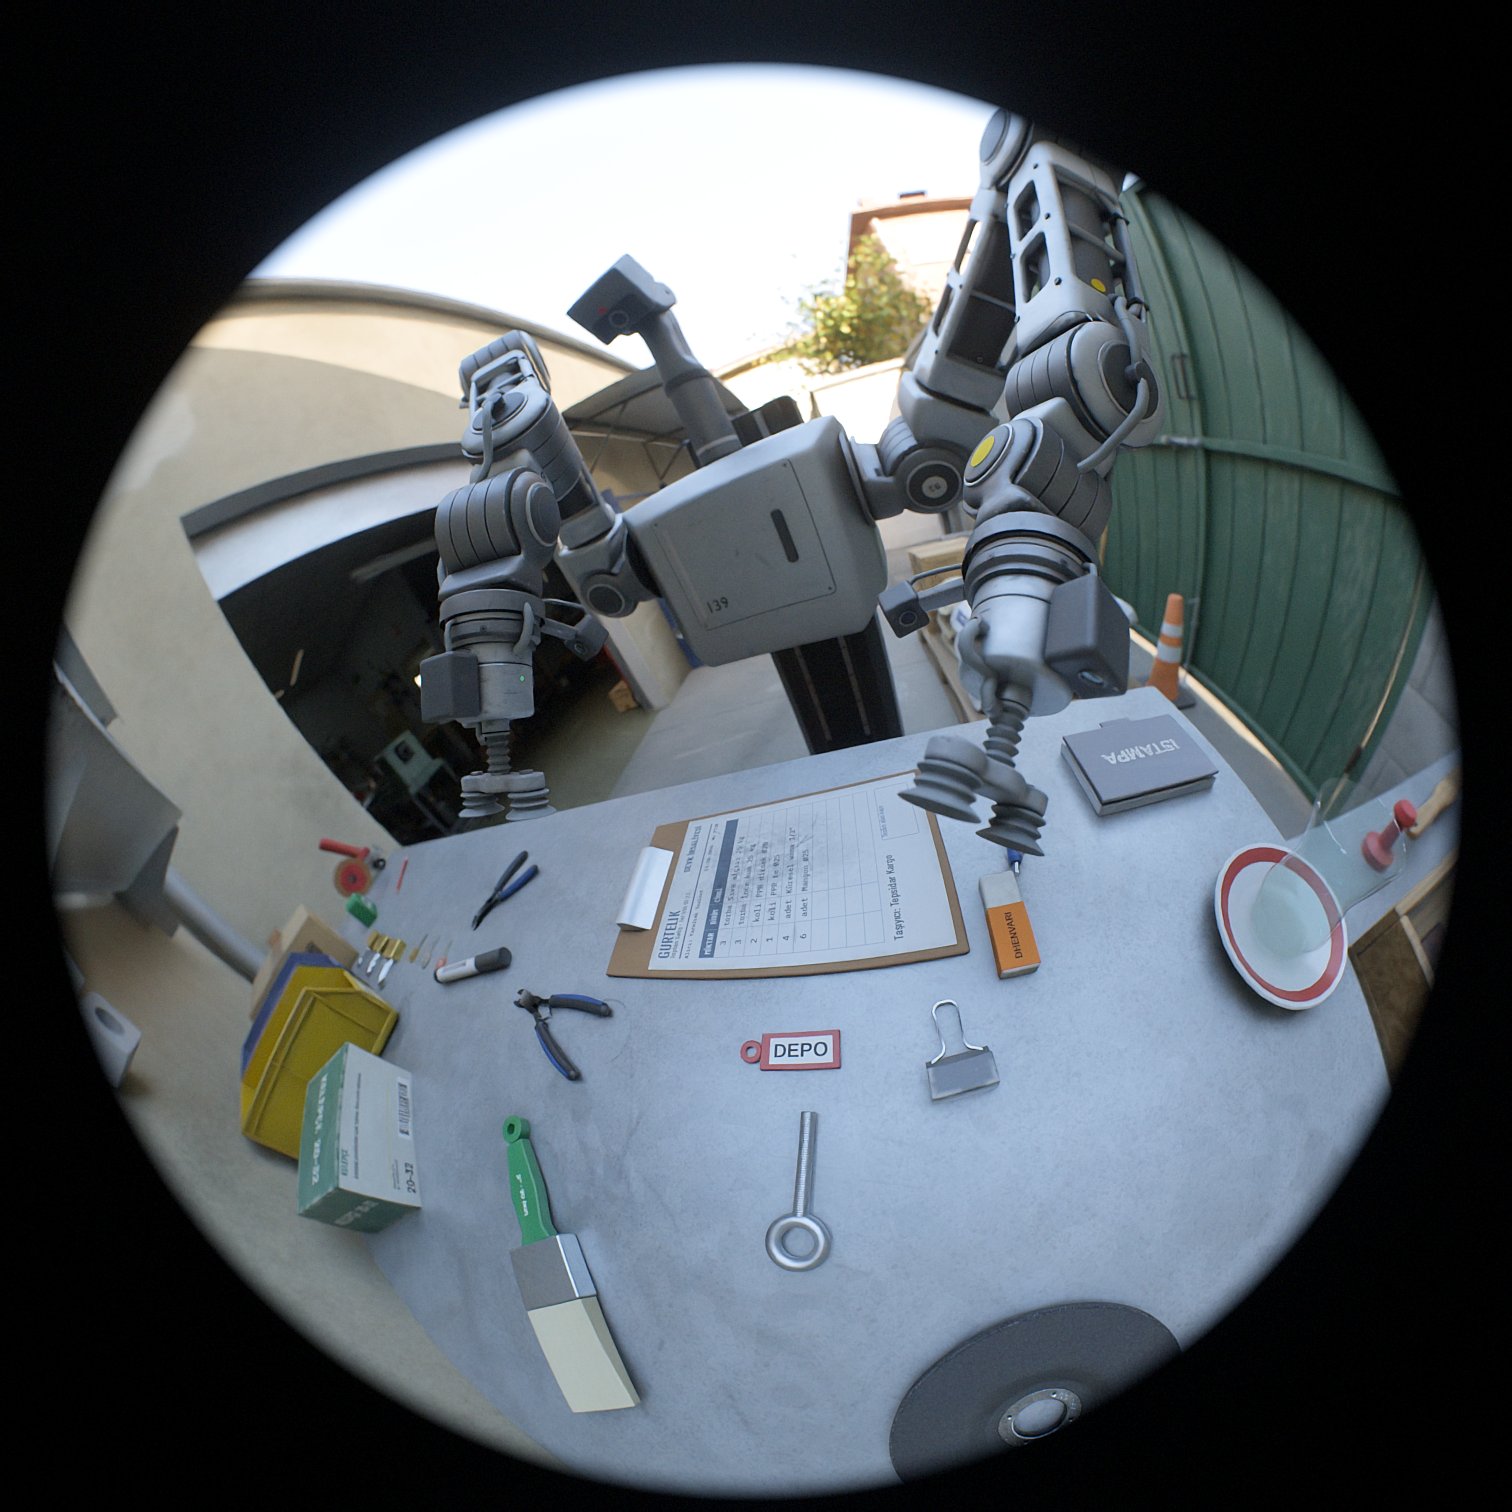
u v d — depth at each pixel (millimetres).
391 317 606
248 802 555
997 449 126
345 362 528
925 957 192
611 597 543
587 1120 183
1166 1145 63
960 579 174
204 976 236
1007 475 125
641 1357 57
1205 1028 86
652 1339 67
